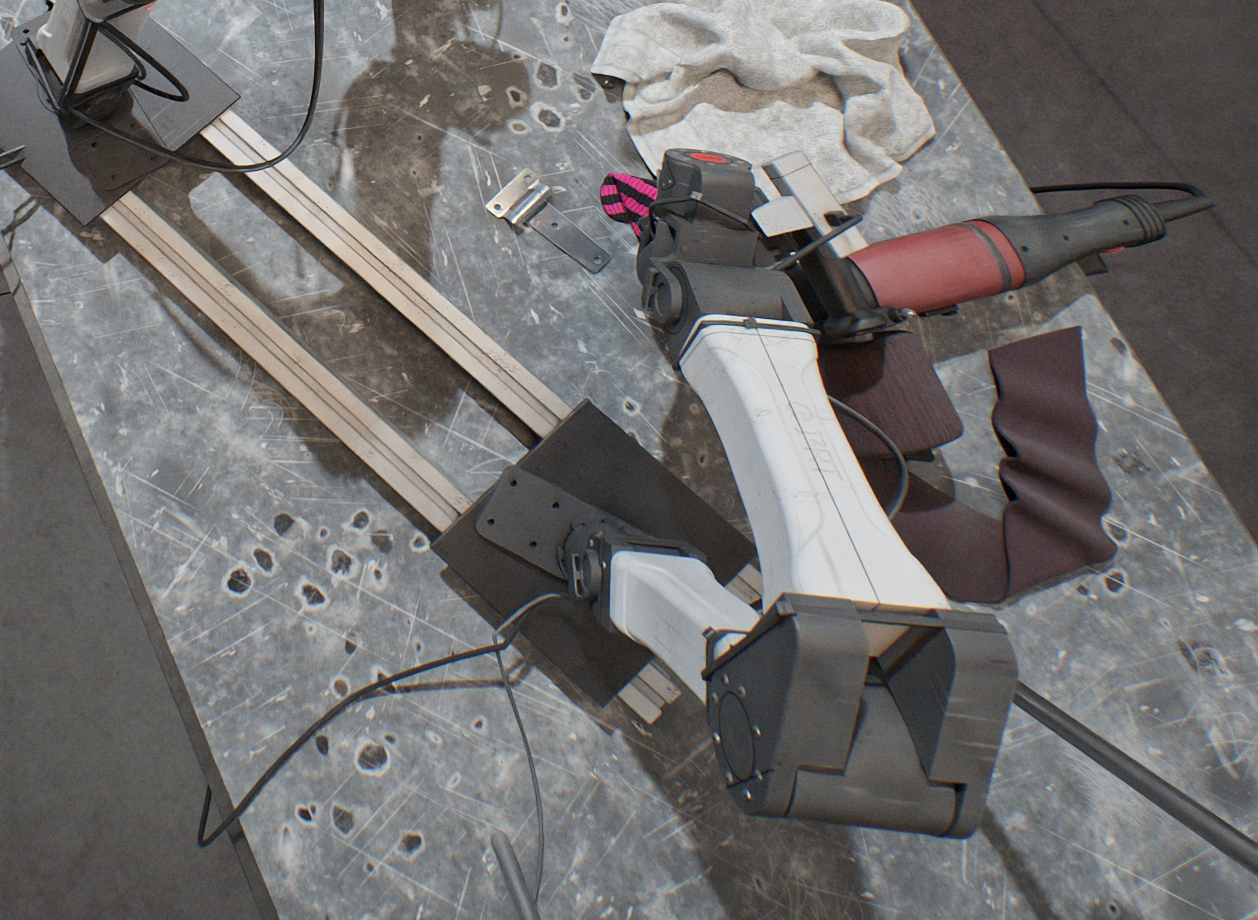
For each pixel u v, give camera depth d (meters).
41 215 0.899
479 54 0.927
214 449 0.853
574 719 0.805
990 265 0.803
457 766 0.799
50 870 1.475
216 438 0.855
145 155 0.853
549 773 0.797
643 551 0.670
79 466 1.599
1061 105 1.711
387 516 0.840
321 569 0.832
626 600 0.626
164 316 0.878
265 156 0.867
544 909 0.776
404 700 0.809
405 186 0.901
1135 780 0.542
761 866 0.781
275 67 0.927
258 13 0.938
